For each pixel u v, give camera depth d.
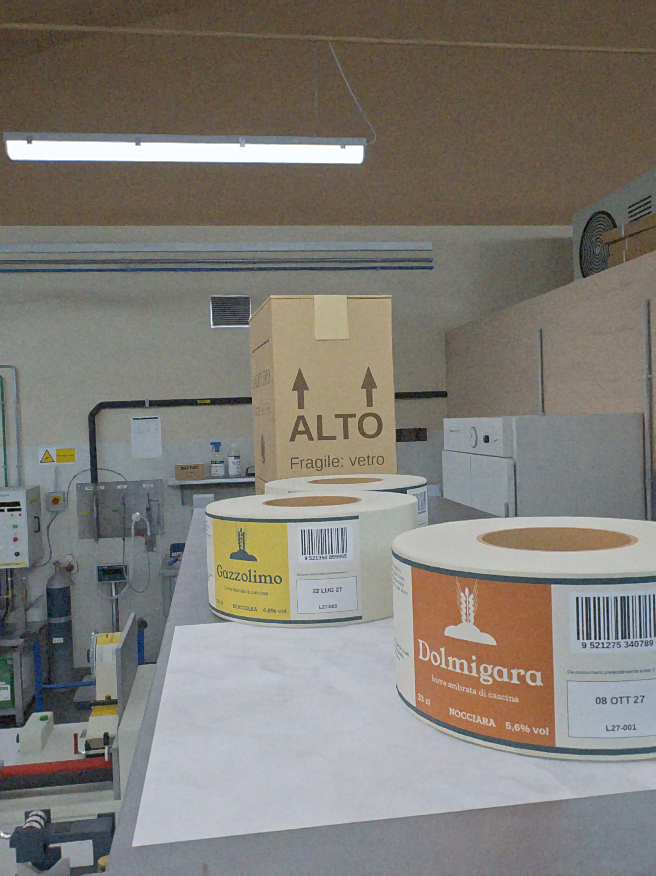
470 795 0.302
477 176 5.873
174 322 5.579
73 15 5.137
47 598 5.335
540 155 5.940
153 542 5.578
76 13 5.128
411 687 0.382
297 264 5.695
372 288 5.777
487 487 3.328
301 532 0.547
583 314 3.661
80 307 5.485
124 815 0.297
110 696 2.083
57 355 5.469
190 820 0.291
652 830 0.273
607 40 5.997
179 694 0.426
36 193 5.427
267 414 1.102
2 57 5.282
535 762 0.329
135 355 5.545
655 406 3.092
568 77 5.959
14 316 5.423
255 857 0.265
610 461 3.160
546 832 0.274
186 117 5.561
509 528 0.448
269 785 0.316
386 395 1.073
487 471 3.321
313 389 1.051
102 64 5.472
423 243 5.781
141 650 2.788
